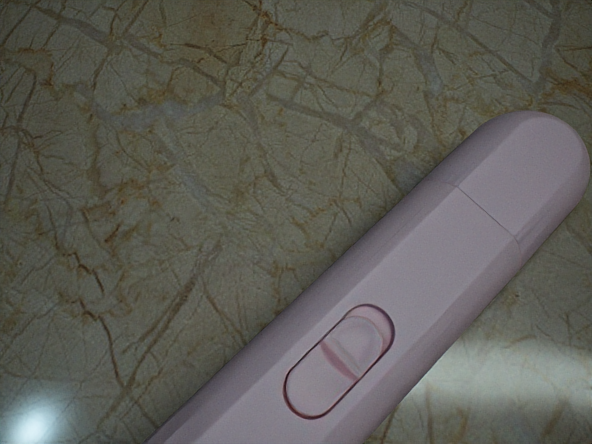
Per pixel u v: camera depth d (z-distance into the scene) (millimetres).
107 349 105
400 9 138
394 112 125
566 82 128
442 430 98
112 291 109
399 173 119
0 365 104
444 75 129
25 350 105
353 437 77
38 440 98
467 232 86
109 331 106
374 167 120
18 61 133
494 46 133
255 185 118
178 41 134
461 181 90
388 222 92
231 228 114
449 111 125
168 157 121
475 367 103
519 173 91
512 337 105
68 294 109
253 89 128
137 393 101
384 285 83
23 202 117
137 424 99
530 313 107
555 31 135
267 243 113
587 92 127
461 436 98
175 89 129
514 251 87
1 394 102
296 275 110
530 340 104
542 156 92
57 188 119
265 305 108
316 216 115
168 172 120
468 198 89
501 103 126
